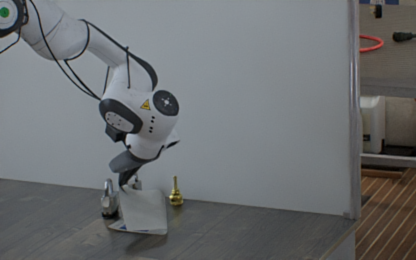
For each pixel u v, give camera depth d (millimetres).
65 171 3417
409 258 4938
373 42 4618
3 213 3215
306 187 3120
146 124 2825
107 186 3132
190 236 2997
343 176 3069
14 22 2608
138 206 3044
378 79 4060
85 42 2784
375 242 5132
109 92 2832
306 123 3074
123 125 2832
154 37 3192
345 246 3019
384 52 4434
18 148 3465
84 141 3365
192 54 3159
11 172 3497
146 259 2858
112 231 3052
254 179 3176
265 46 3068
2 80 3429
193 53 3157
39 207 3252
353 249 3081
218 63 3134
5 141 3478
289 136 3103
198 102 3187
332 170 3077
